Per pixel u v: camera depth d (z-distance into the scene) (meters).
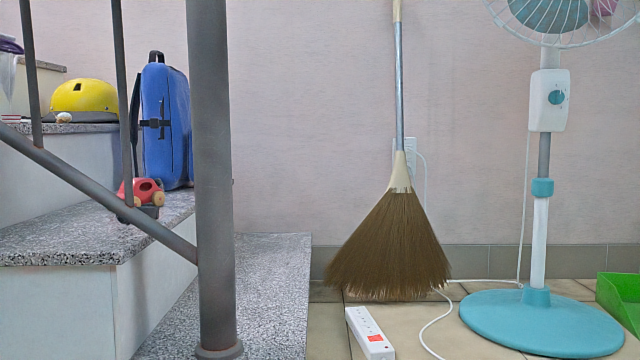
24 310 0.655
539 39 1.453
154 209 0.814
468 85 1.470
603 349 1.029
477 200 1.520
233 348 0.696
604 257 1.539
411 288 1.314
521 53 1.458
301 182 1.509
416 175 1.508
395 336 1.137
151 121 1.142
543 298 1.168
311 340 1.119
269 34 1.446
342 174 1.506
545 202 1.153
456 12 1.440
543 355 1.045
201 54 0.627
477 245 1.532
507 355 1.045
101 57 1.453
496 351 1.063
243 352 0.707
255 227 1.528
